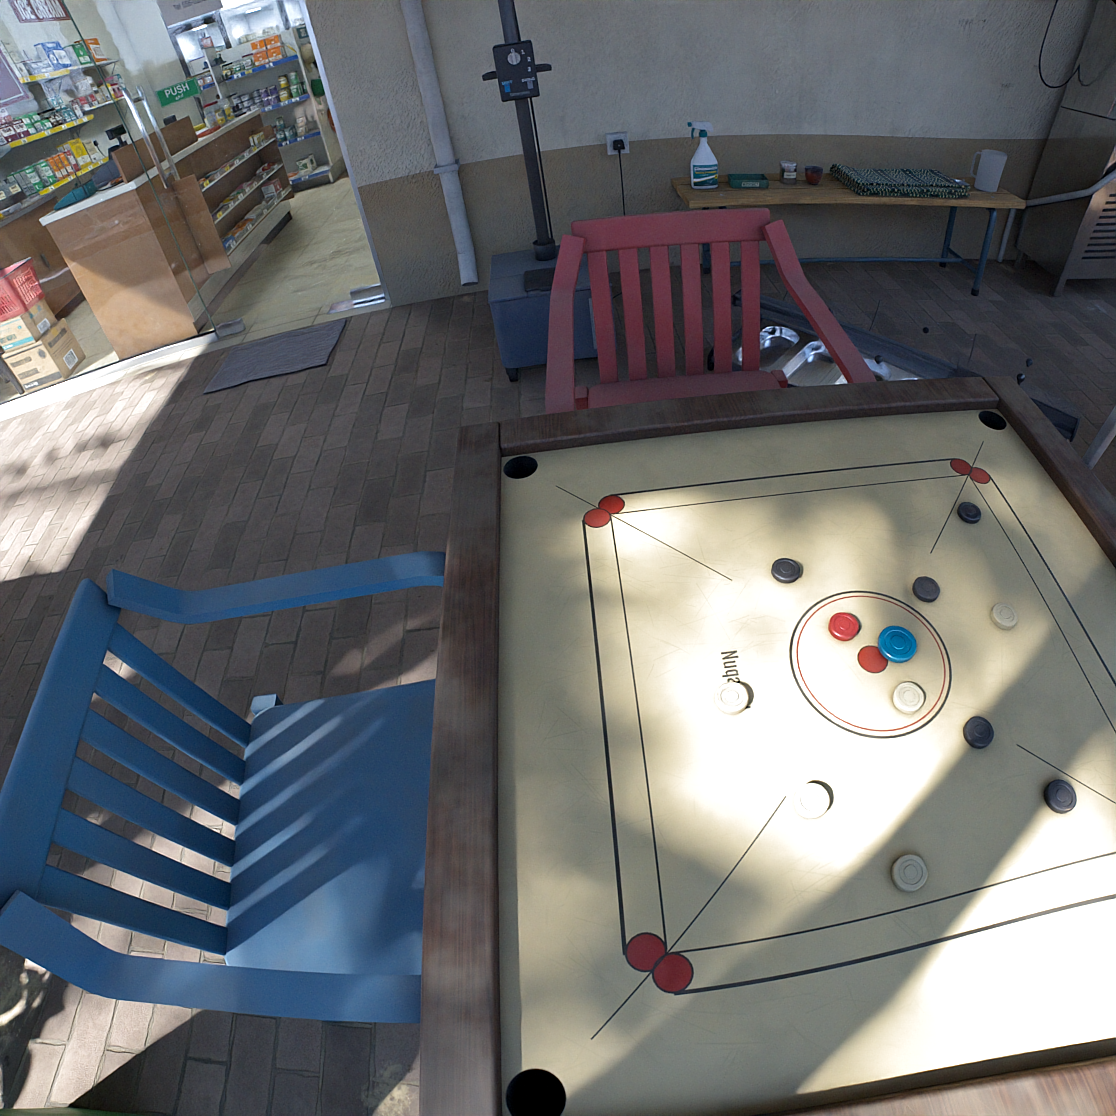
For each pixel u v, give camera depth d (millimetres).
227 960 687
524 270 2064
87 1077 912
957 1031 354
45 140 4209
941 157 2223
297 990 478
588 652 632
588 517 754
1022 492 683
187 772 761
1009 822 445
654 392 1340
